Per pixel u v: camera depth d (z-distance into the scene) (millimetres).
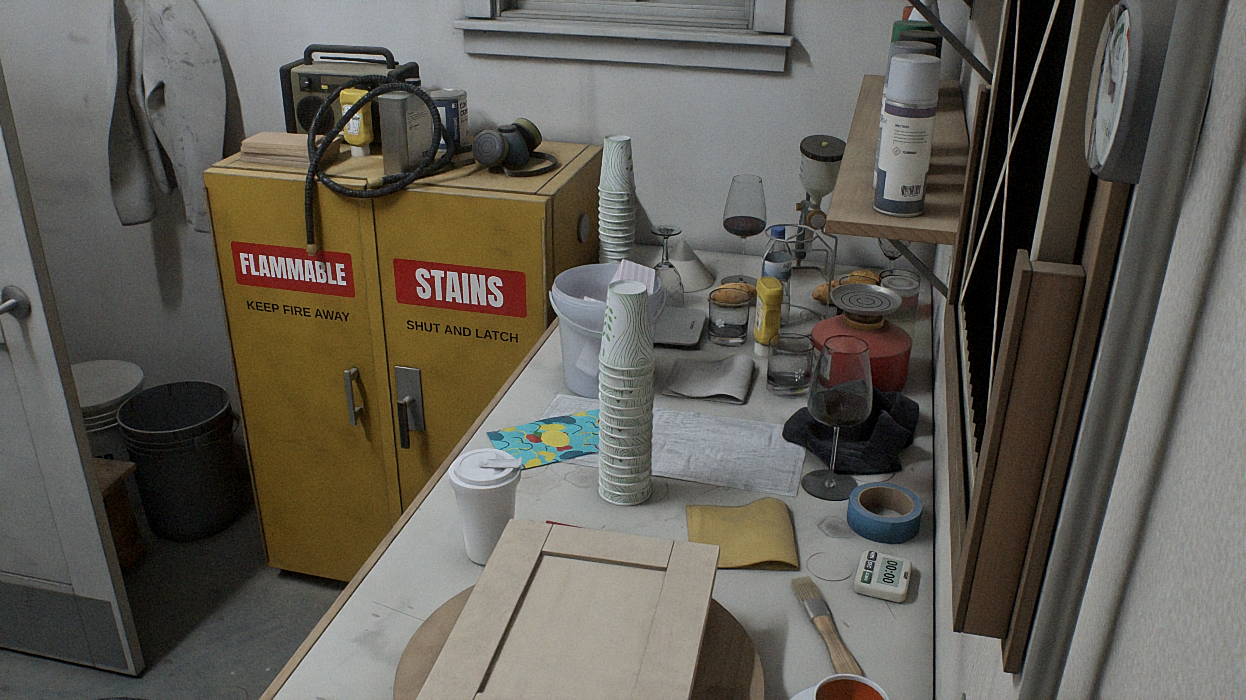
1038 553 665
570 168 2309
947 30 1321
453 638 1143
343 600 1361
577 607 1203
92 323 3152
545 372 1954
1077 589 485
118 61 2595
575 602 1211
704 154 2451
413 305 2292
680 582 1235
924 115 1318
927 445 1730
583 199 2360
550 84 2473
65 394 2103
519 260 2179
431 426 2418
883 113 1439
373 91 2210
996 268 857
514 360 2285
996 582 696
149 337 3116
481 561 1426
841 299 1886
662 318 2135
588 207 2408
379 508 2564
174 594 2719
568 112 2491
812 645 1295
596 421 1785
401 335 2333
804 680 1240
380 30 2523
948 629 1181
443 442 2429
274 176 2253
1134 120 449
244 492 3153
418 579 1404
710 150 2443
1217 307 399
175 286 3010
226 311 2428
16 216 1939
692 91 2395
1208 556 374
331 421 2488
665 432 1758
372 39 2538
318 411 2485
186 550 2890
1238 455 358
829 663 1267
